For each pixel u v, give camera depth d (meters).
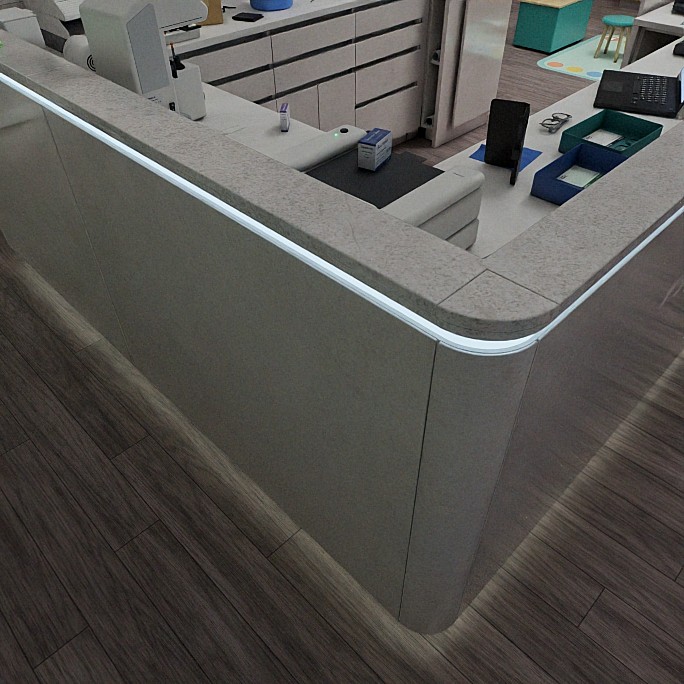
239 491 1.838
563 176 1.452
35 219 2.120
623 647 1.483
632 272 0.998
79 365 2.269
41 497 1.832
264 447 1.534
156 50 1.484
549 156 1.546
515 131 1.430
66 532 1.741
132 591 1.606
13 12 1.856
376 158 1.176
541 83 4.524
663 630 1.512
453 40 3.301
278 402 1.316
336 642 1.501
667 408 2.068
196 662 1.470
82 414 2.083
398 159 1.237
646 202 0.934
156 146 1.116
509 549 1.504
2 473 1.901
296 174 1.022
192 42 2.363
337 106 3.103
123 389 2.171
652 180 0.989
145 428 2.032
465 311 0.737
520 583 1.608
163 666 1.464
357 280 0.887
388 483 1.119
